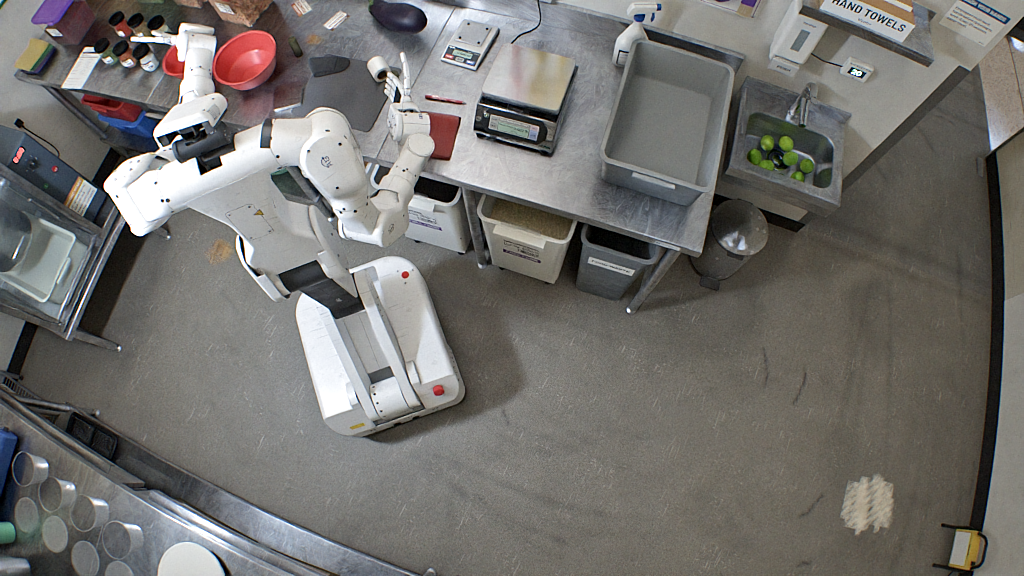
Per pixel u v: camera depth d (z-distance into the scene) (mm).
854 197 2558
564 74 1524
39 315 1741
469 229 2260
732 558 2048
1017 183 2325
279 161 1001
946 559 1988
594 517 2116
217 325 2366
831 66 1502
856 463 2154
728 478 2154
